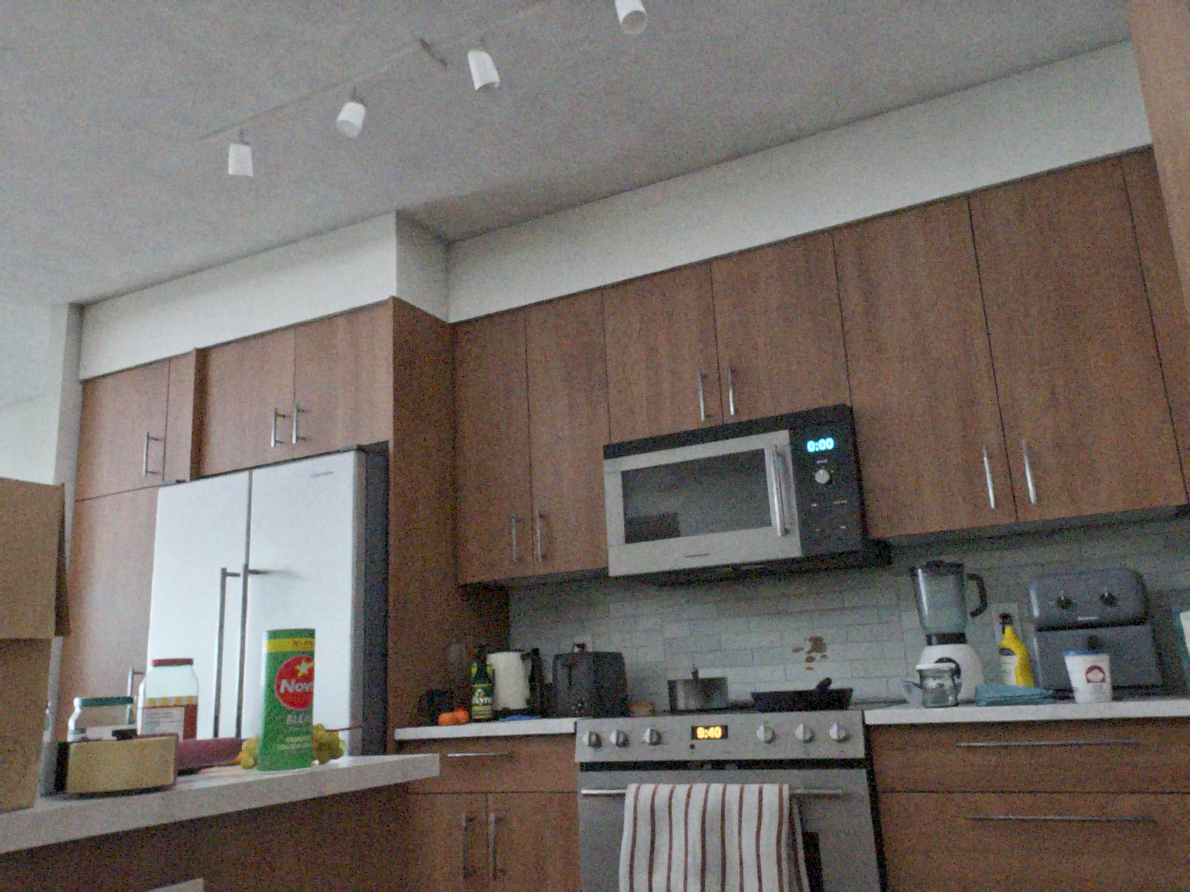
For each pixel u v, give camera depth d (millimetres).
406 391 3171
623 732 2525
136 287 3778
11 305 3886
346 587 2859
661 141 2952
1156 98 1065
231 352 3531
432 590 3130
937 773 2216
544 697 3028
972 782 2181
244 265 3560
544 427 3216
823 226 2889
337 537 2912
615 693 2995
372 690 2855
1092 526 2727
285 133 2818
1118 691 2367
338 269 3346
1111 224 2554
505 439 3276
